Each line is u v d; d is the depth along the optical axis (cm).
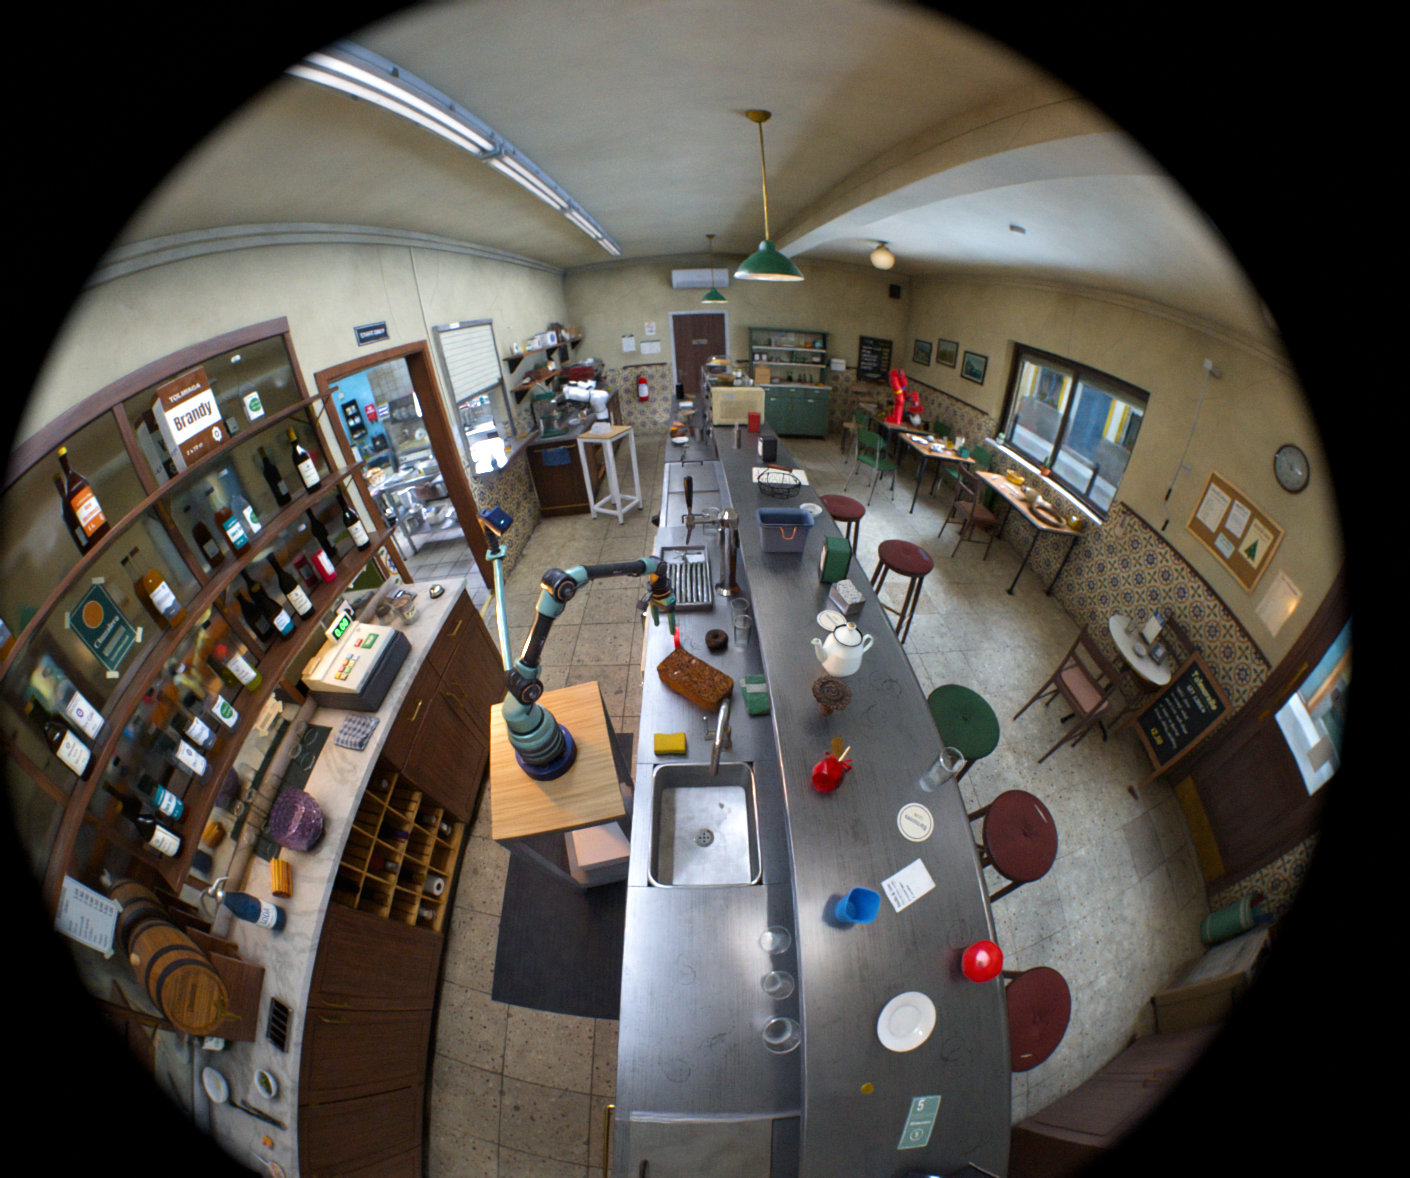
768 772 104.2
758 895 80.6
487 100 37.5
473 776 184.8
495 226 170.2
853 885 64.9
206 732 67.1
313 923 67.8
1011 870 80.6
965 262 211.6
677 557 174.8
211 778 63.9
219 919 53.5
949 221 129.2
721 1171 29.9
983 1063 29.4
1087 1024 53.7
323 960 65.5
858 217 134.4
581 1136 70.9
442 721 163.3
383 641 135.8
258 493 94.8
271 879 69.2
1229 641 79.4
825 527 159.3
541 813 96.4
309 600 125.3
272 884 68.2
